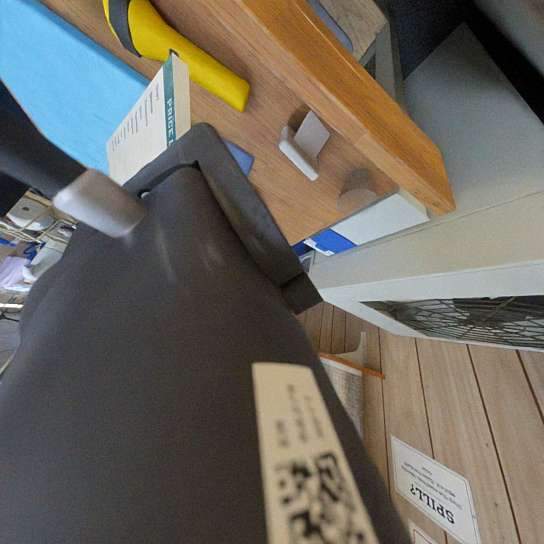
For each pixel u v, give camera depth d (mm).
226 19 151
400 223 438
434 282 384
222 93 250
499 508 501
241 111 268
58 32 262
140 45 224
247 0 147
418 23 694
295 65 161
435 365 708
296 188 391
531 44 325
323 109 180
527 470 492
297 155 257
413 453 662
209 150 56
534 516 462
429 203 234
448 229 374
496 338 544
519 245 287
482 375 610
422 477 625
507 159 350
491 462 537
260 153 345
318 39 196
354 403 748
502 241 304
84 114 367
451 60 592
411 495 629
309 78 165
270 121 293
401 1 668
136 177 78
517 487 493
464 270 326
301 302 60
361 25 610
